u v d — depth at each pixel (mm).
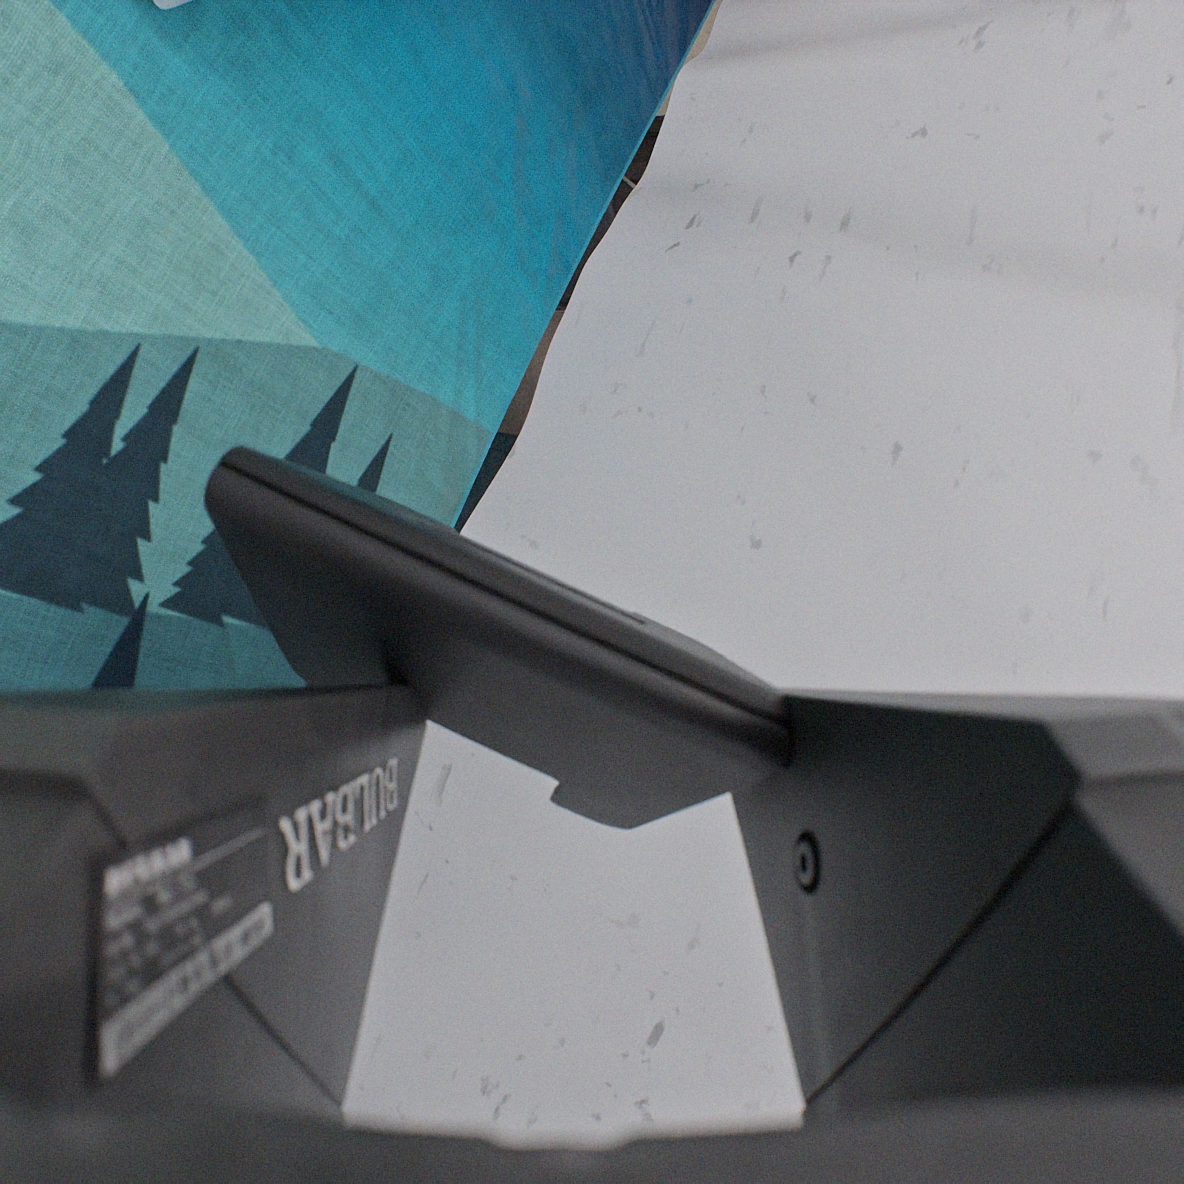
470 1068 304
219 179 222
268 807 55
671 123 470
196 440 253
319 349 292
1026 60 337
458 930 349
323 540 83
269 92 225
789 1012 74
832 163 396
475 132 324
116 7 177
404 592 83
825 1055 61
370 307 309
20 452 192
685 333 393
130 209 198
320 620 105
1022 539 279
